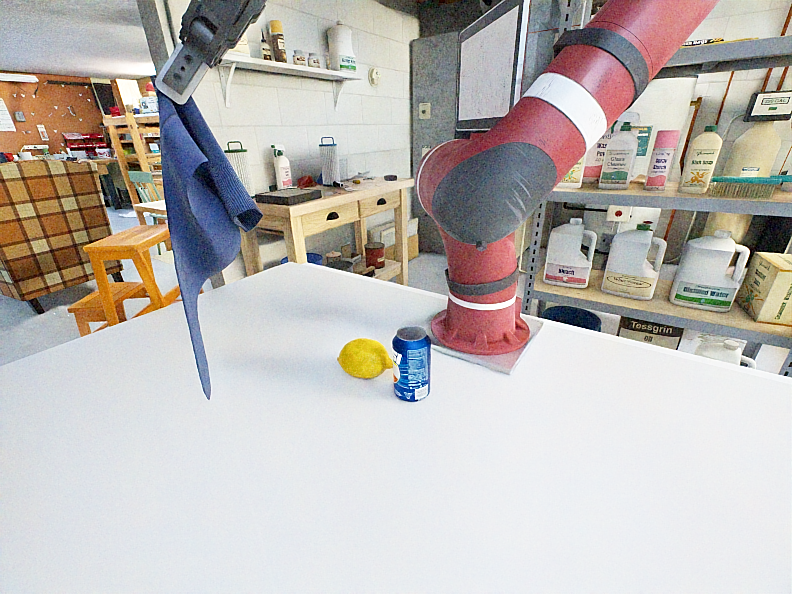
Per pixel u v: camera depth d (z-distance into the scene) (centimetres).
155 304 205.1
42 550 41.0
